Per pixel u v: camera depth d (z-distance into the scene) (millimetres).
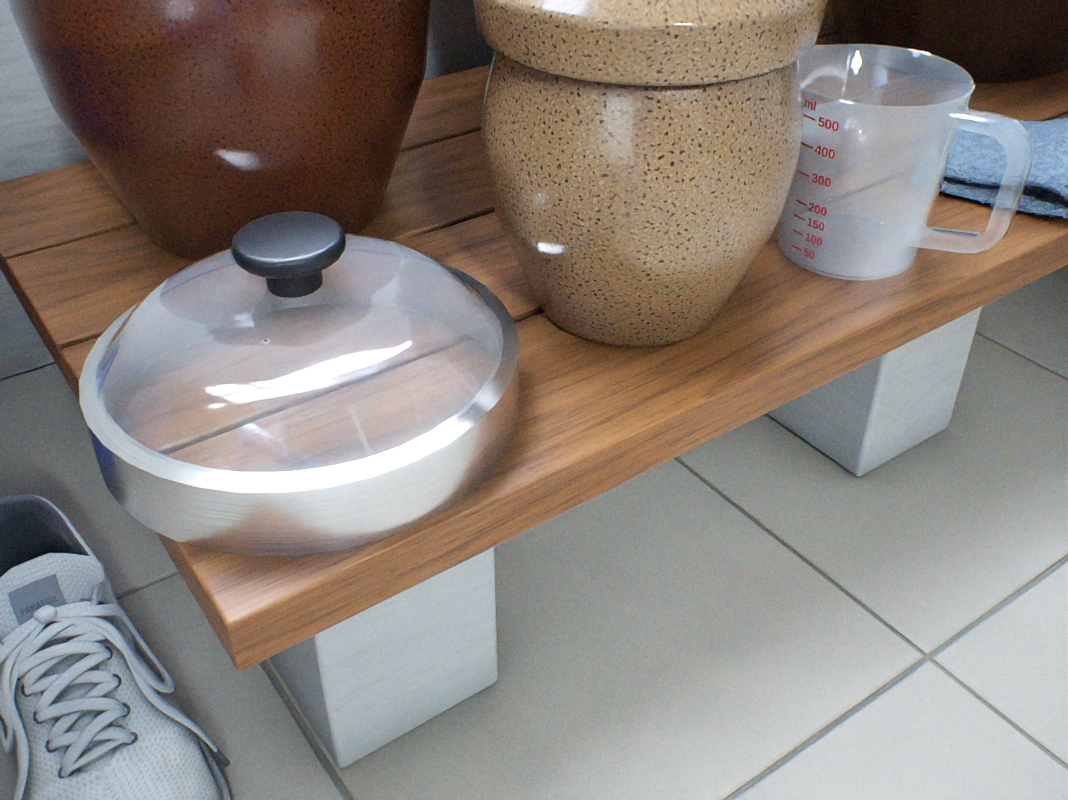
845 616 607
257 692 566
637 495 692
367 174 603
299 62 519
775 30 433
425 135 772
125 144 543
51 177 717
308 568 419
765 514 677
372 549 427
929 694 563
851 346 562
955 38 820
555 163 469
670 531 665
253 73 513
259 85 518
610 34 423
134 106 523
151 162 548
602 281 500
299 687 537
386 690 516
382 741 534
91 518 677
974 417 758
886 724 548
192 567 421
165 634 599
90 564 526
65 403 777
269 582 413
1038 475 706
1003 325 856
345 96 545
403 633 503
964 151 692
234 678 574
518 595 622
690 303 517
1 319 781
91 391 457
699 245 483
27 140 733
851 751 535
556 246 495
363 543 429
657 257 484
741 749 536
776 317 568
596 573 636
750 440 738
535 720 551
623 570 638
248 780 523
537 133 470
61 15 504
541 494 468
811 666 578
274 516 412
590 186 466
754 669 577
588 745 538
